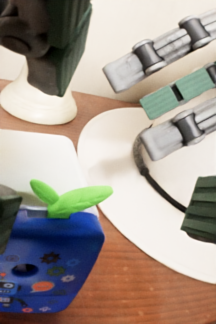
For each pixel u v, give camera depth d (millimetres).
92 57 478
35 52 63
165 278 224
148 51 181
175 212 292
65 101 373
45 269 129
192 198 97
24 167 138
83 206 118
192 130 183
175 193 298
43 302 153
